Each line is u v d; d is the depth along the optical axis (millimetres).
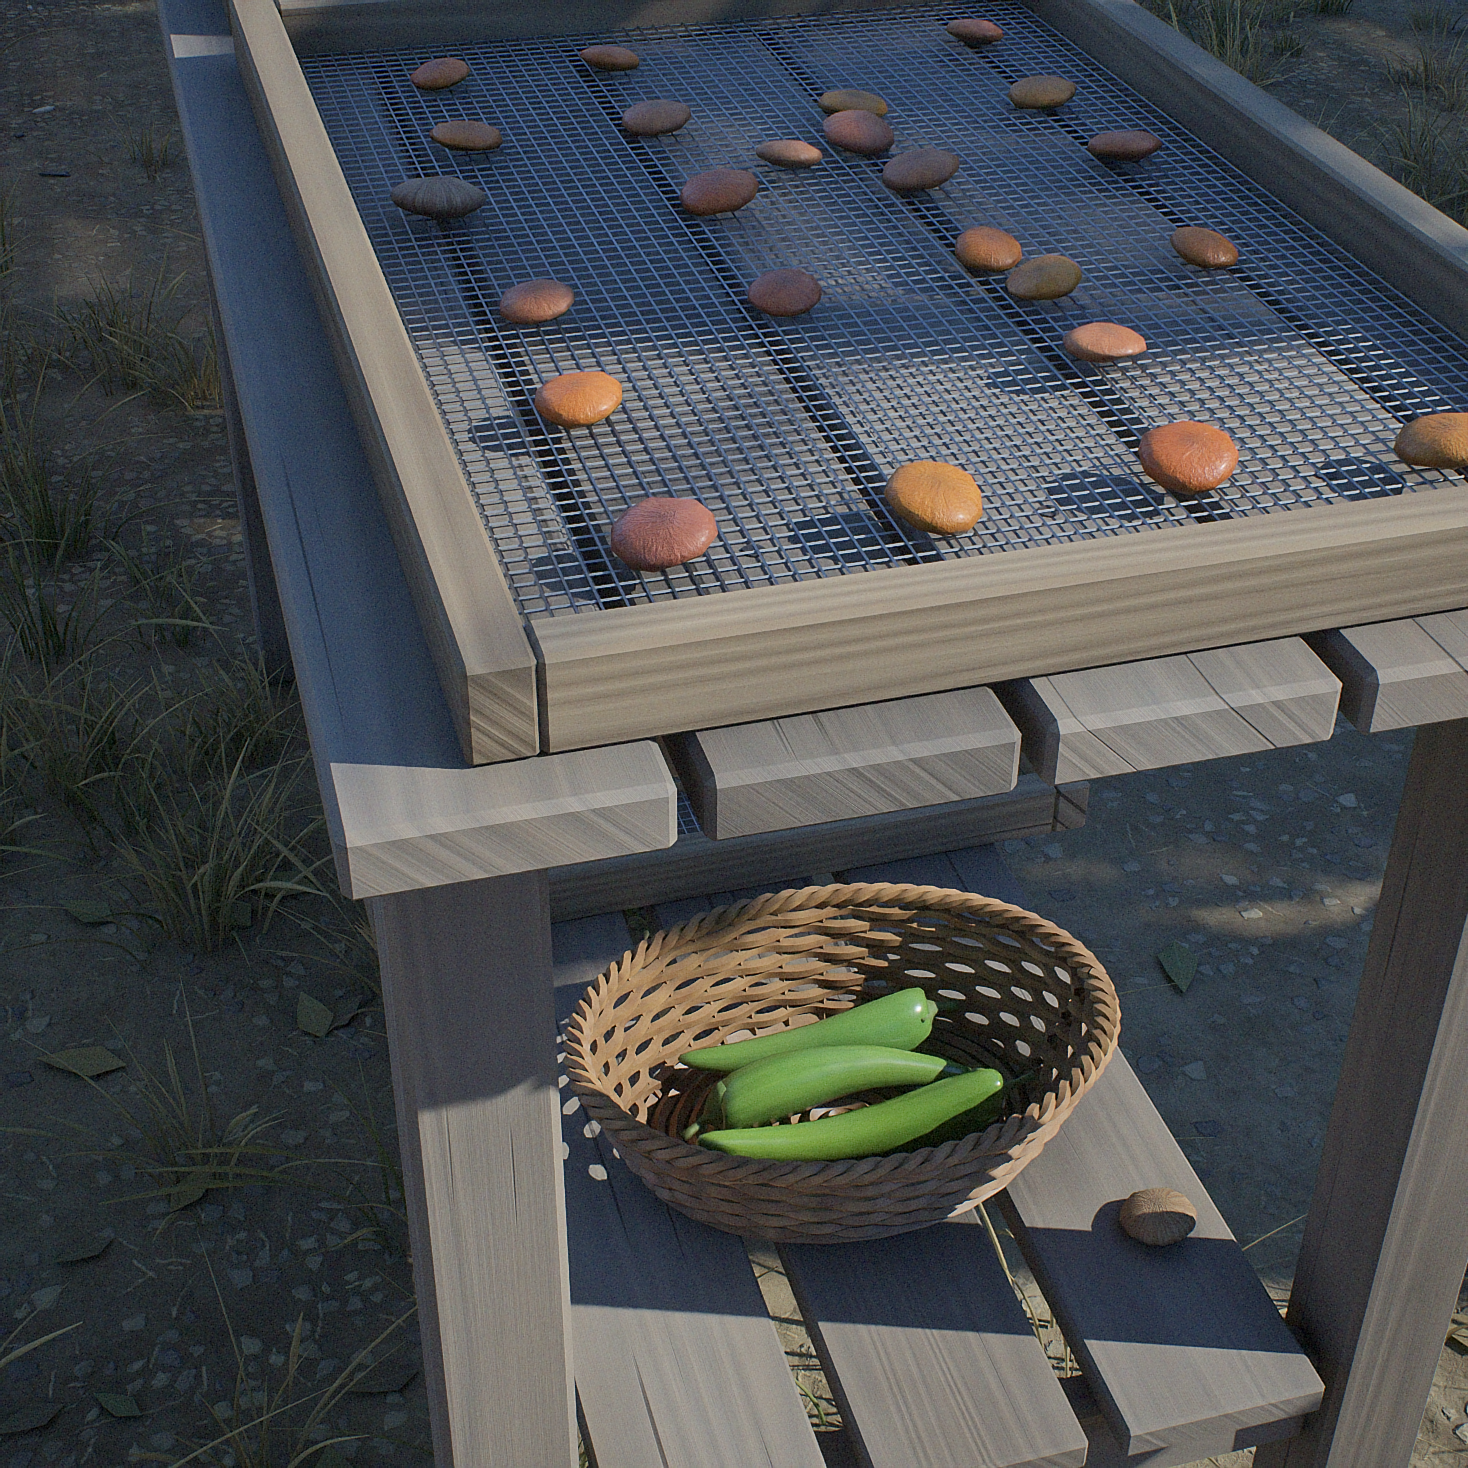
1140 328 871
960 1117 1107
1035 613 649
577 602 698
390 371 757
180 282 2558
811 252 931
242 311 878
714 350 851
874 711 649
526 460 758
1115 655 667
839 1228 1072
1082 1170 1129
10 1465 1307
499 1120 799
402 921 736
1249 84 1008
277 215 960
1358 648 680
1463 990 905
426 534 665
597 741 630
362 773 622
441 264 896
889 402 816
